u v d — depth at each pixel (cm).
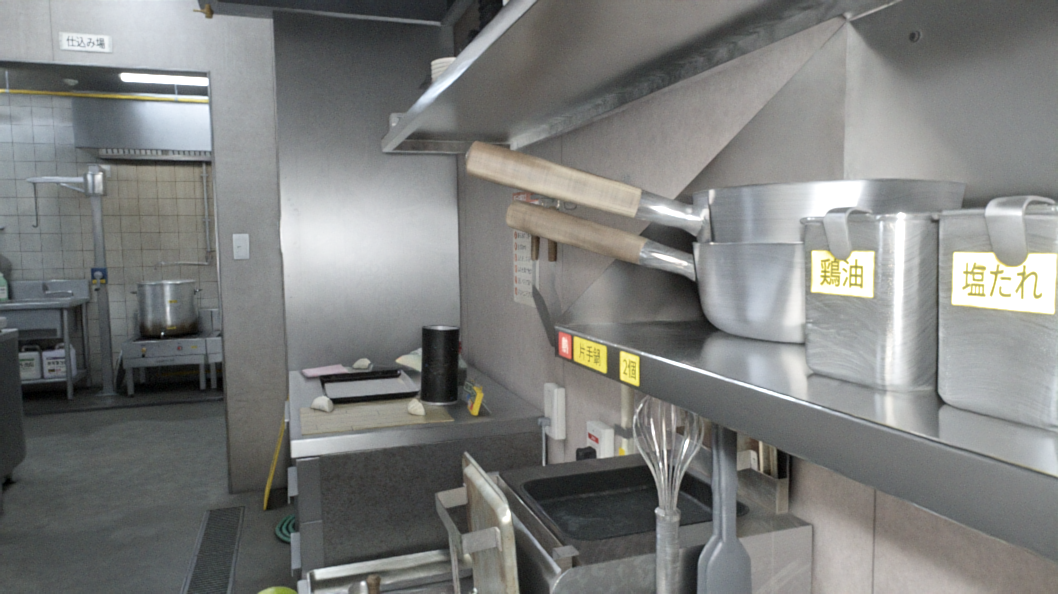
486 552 88.5
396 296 249.0
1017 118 59.6
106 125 534.1
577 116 148.1
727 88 98.3
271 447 352.8
